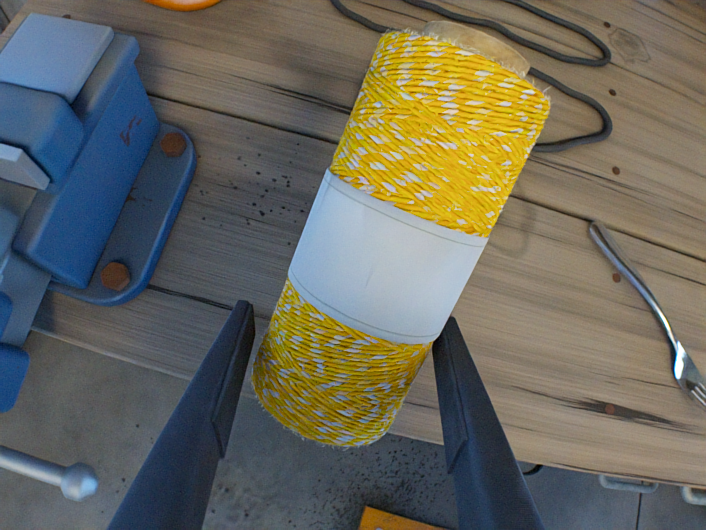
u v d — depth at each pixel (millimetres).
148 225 292
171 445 85
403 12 413
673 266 363
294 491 1025
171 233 309
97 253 272
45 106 182
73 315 281
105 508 945
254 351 291
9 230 210
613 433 306
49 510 920
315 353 108
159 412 1038
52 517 916
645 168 395
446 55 87
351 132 104
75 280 254
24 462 200
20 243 204
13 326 224
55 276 244
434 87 89
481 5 435
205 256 307
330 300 104
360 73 380
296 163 341
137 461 993
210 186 325
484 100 88
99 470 971
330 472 1051
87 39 227
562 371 317
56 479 203
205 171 328
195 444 87
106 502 950
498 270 336
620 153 396
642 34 467
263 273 309
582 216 368
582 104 409
